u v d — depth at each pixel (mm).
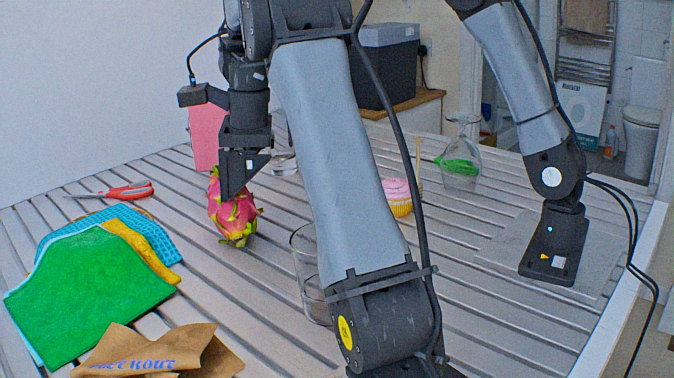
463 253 659
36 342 489
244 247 707
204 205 848
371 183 353
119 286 588
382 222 344
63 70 904
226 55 670
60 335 502
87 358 464
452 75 2139
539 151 573
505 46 556
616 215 727
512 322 517
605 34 3154
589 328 490
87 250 604
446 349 488
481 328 513
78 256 596
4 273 642
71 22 885
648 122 2662
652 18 2906
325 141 353
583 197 796
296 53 365
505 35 551
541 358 459
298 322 543
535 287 573
